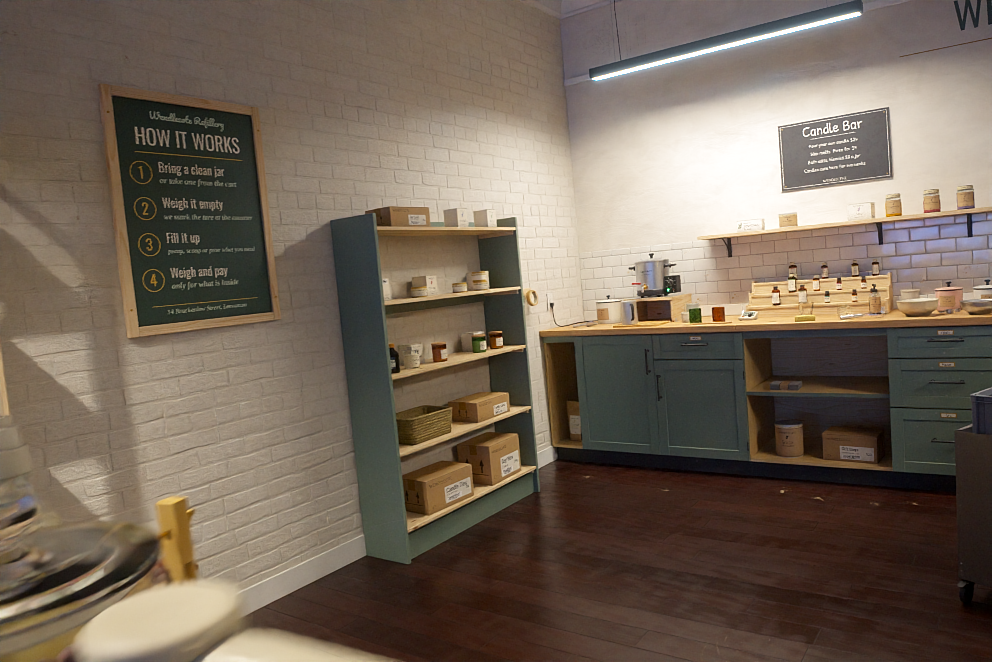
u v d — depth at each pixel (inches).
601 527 140.27
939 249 155.91
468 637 101.51
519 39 185.74
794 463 156.53
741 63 175.99
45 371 91.64
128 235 100.47
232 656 6.28
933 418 139.23
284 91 124.13
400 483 129.03
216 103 112.04
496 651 97.00
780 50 170.43
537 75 192.47
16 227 89.27
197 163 109.54
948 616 94.42
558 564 124.34
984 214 150.34
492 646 98.43
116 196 98.81
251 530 116.25
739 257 181.46
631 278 199.20
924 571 108.20
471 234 163.68
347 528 133.17
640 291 184.64
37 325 91.01
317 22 130.60
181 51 108.40
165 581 16.54
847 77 162.80
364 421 132.33
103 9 98.72
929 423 139.96
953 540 118.22
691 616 101.71
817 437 174.42
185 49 108.96
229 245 113.80
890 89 158.08
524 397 165.56
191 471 108.01
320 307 129.54
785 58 170.00
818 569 112.70
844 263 167.46
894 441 143.73
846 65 162.62
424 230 137.77
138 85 102.78
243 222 116.03
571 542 133.92
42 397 91.26
